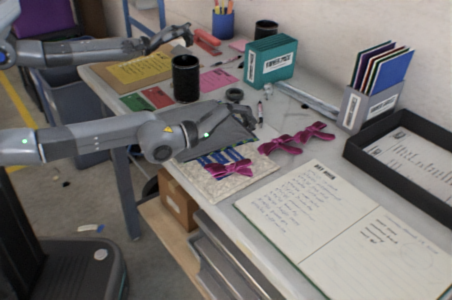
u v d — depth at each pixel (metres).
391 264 0.710
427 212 0.818
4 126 2.518
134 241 1.839
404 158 0.959
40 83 2.091
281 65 1.209
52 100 1.930
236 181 0.879
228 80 1.249
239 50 1.412
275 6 1.350
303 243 0.741
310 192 0.848
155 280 1.682
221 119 0.845
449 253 0.747
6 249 1.191
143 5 1.992
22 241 1.287
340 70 1.224
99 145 0.817
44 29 2.277
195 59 1.108
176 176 0.917
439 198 0.854
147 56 1.360
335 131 1.049
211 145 0.971
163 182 1.600
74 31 2.334
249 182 0.878
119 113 1.100
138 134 0.827
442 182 0.895
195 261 1.498
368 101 0.948
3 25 0.818
